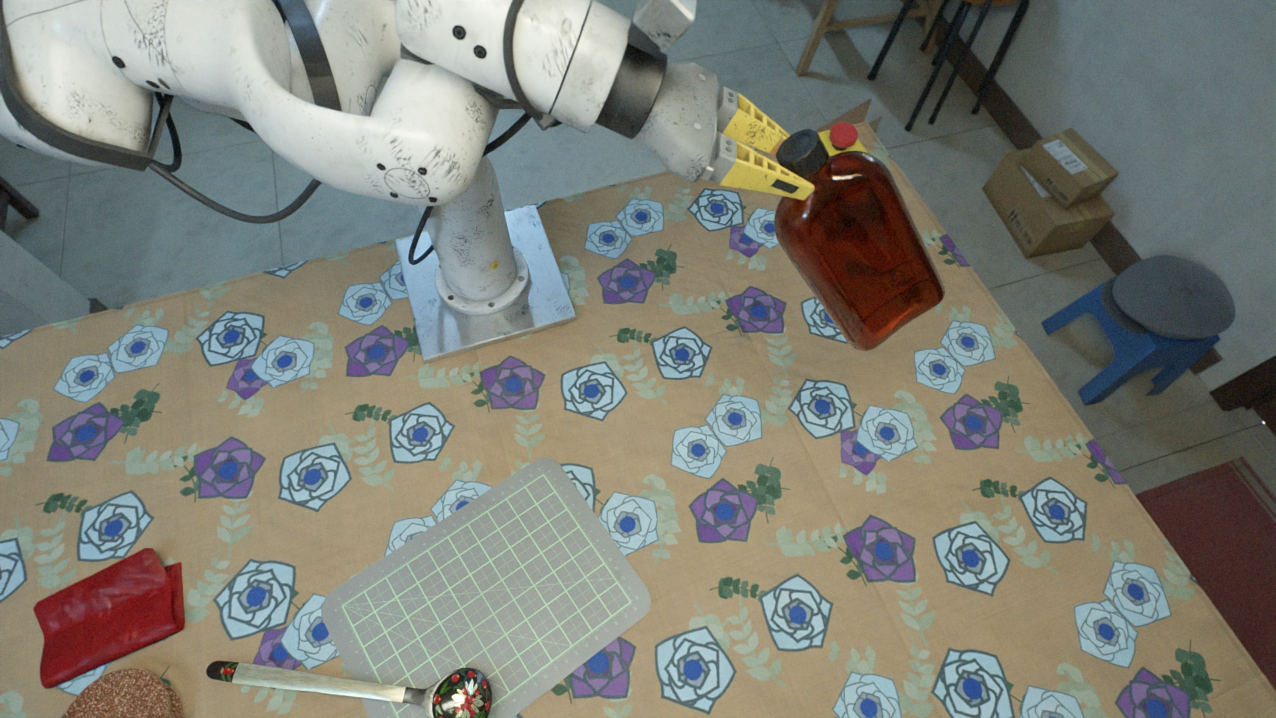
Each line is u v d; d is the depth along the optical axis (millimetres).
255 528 758
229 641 702
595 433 825
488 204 748
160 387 835
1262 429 1808
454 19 384
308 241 1998
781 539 771
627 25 412
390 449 807
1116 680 712
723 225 986
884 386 869
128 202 2045
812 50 2338
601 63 403
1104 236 2040
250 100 428
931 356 892
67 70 446
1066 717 694
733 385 862
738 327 904
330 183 460
